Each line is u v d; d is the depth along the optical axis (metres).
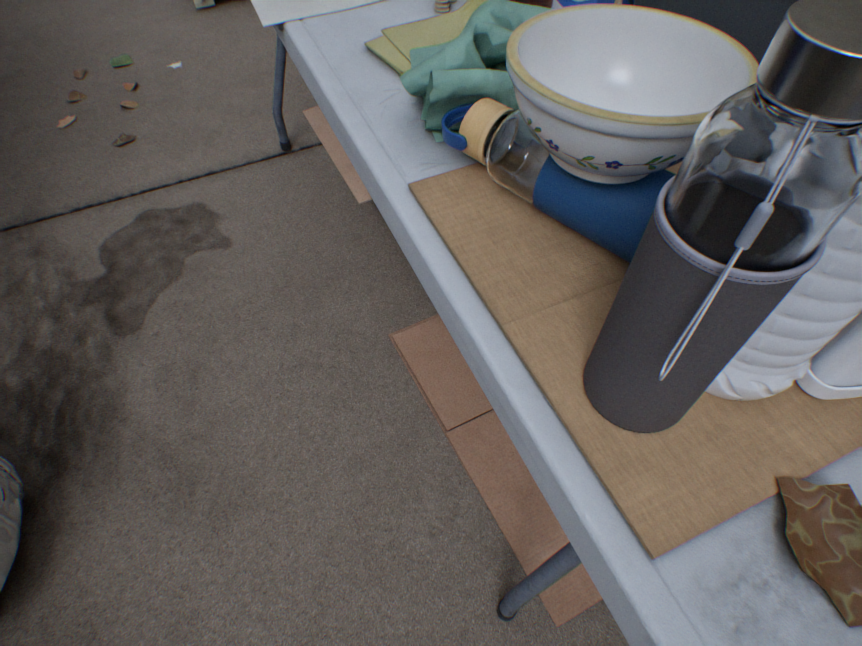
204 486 1.065
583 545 0.313
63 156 1.697
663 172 0.367
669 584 0.281
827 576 0.278
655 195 0.355
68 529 1.019
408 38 0.596
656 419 0.304
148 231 1.492
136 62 2.032
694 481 0.307
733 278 0.206
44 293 1.364
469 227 0.431
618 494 0.303
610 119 0.283
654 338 0.254
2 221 1.524
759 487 0.305
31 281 1.389
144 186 1.606
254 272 1.398
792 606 0.273
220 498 1.051
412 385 1.195
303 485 1.064
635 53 0.382
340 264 1.411
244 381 1.206
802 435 0.323
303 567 0.975
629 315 0.263
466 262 0.409
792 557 0.287
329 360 1.236
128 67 2.011
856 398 0.337
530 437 0.335
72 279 1.391
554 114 0.300
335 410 1.161
